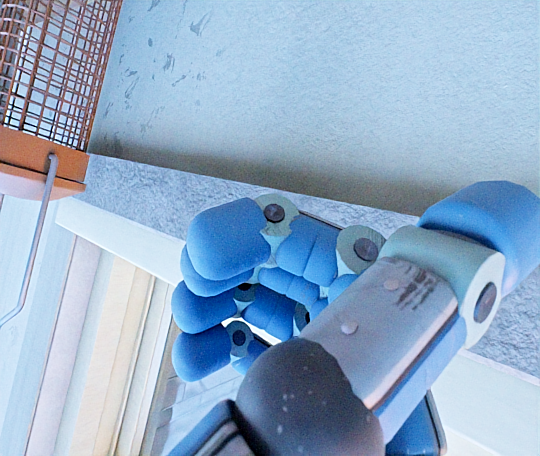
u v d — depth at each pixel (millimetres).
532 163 208
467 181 227
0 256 710
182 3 452
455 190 230
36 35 778
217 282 73
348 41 295
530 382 162
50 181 176
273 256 69
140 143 462
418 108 252
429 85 250
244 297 85
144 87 477
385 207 256
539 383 159
